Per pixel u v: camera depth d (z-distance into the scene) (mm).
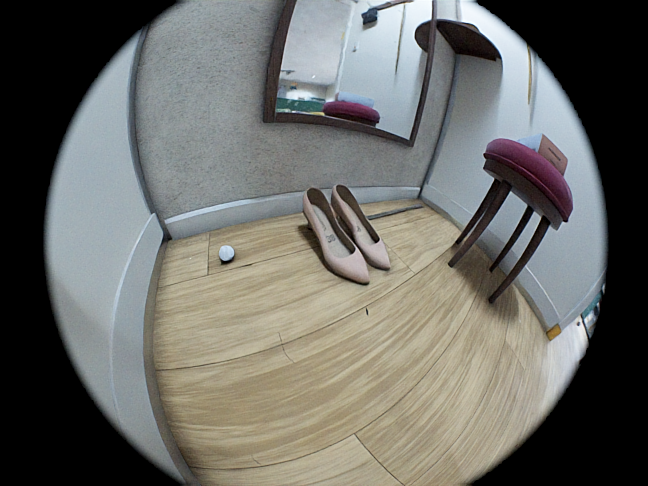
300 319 260
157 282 228
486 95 256
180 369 131
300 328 247
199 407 96
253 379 165
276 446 85
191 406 91
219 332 207
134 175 158
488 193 361
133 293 131
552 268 182
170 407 67
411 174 691
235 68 167
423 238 519
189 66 102
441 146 613
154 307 187
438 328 261
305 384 175
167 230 313
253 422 110
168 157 216
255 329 230
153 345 133
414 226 573
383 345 236
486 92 245
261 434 97
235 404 125
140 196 192
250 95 233
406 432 104
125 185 131
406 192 751
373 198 656
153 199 242
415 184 764
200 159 271
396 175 644
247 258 344
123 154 102
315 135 381
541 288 231
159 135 168
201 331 197
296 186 463
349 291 320
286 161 396
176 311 204
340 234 393
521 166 141
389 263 364
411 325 268
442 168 661
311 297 298
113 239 103
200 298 243
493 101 243
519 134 214
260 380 167
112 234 100
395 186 691
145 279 181
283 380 175
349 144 446
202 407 99
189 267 287
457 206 640
